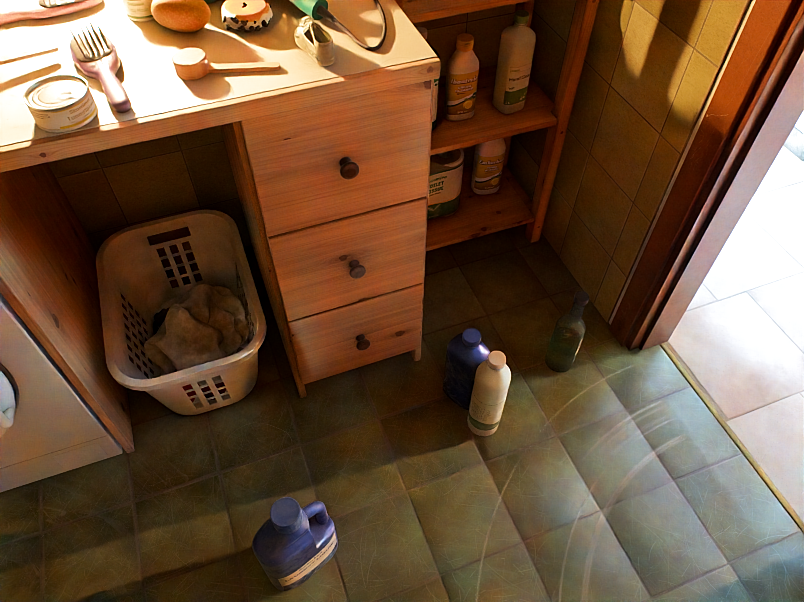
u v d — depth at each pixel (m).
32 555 1.389
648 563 1.382
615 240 1.631
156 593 1.341
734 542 1.411
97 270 1.564
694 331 1.773
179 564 1.378
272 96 0.933
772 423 1.595
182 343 1.571
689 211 1.337
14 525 1.429
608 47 1.441
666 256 1.447
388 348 1.571
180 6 0.993
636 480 1.500
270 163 1.024
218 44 1.020
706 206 1.312
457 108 1.584
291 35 1.038
